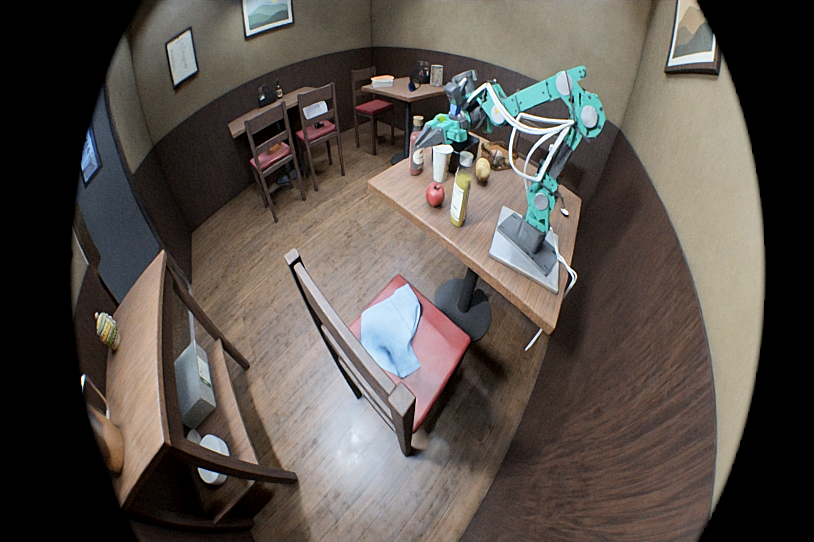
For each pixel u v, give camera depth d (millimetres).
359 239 1747
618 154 1094
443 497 827
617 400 353
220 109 1531
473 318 1366
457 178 602
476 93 467
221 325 1197
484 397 1111
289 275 1502
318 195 2097
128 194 535
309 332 1265
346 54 2487
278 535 616
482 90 462
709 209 169
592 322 725
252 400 971
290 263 431
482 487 849
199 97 1257
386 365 708
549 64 1449
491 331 1345
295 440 906
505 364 1221
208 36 1008
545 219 541
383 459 917
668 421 166
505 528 488
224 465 378
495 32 1624
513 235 649
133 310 317
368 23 2456
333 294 1437
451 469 903
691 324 182
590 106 326
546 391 895
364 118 3329
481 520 673
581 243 1525
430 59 2260
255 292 1389
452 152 826
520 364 1219
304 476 815
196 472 458
